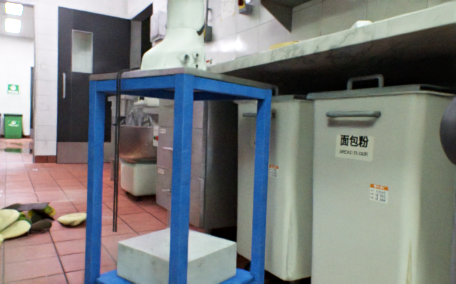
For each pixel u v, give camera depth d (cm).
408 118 82.5
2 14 841.7
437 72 124.1
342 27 196.0
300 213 120.9
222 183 164.4
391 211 86.4
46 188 324.5
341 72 130.1
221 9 307.5
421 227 84.0
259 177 112.1
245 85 103.3
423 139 82.1
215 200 163.1
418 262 84.4
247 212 138.6
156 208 262.5
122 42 527.6
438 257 87.8
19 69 1065.4
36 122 498.5
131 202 279.0
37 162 501.9
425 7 157.9
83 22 500.1
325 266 105.2
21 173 406.2
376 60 105.9
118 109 93.6
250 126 136.3
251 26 269.5
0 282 138.7
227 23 299.2
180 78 83.7
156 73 88.7
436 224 86.6
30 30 981.5
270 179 126.4
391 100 86.0
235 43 288.2
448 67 114.1
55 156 512.5
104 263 158.9
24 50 1069.0
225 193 165.5
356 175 95.1
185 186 85.1
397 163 84.8
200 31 105.1
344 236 98.9
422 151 82.3
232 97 118.4
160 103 203.5
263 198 112.4
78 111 502.8
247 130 138.0
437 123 83.9
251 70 132.3
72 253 169.7
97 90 104.3
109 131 525.1
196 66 102.5
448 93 84.1
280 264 122.4
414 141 82.1
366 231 92.6
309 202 122.5
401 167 84.0
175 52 99.0
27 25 930.3
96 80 104.9
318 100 106.8
